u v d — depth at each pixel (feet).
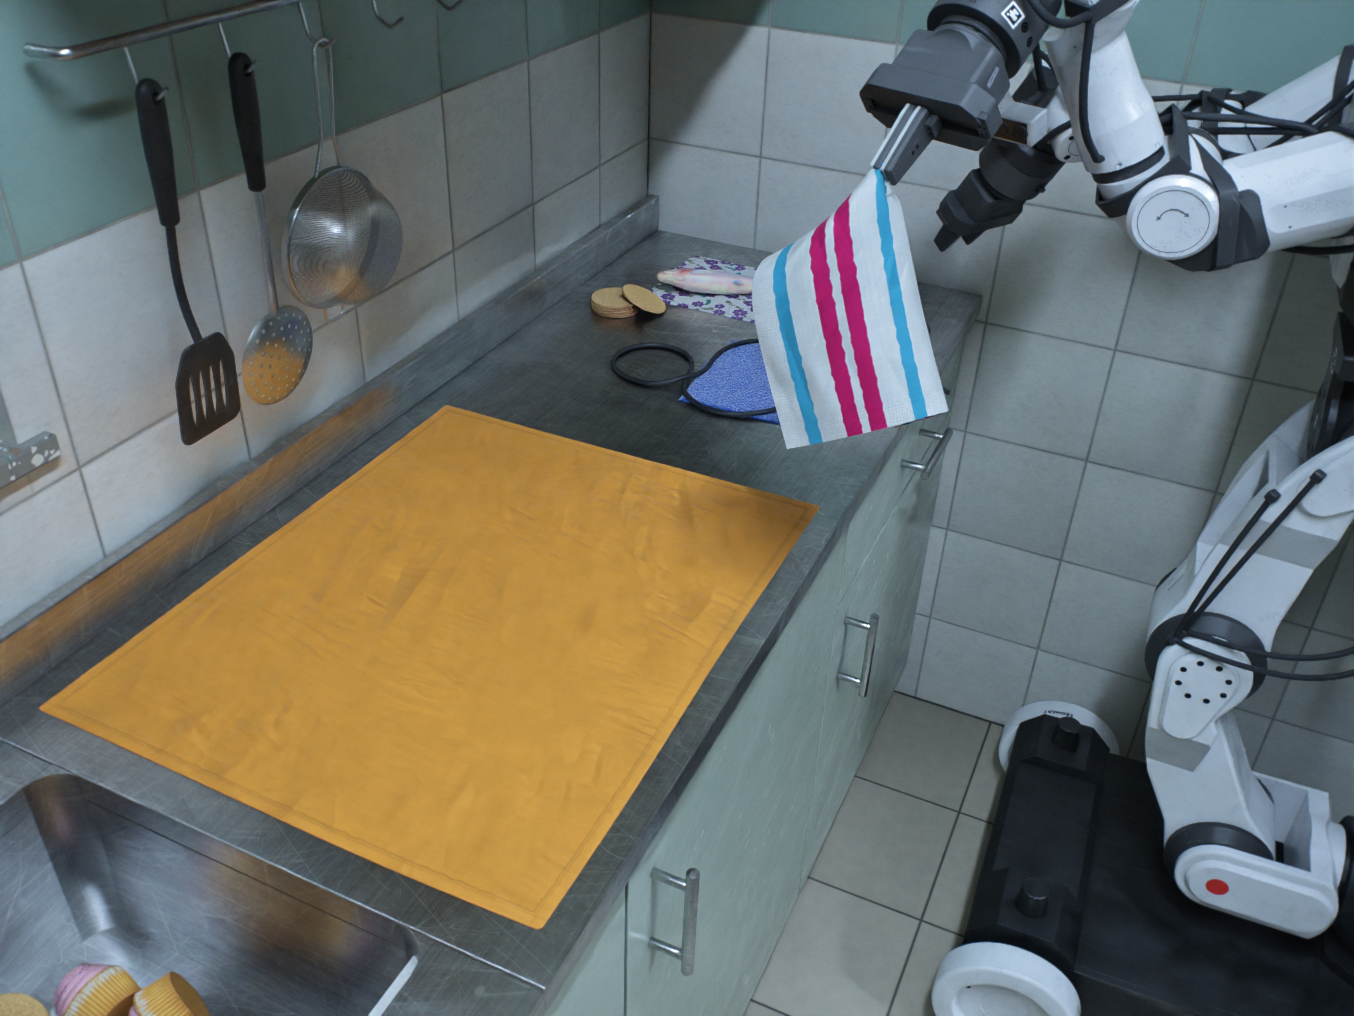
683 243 6.513
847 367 3.252
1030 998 5.300
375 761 3.243
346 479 4.422
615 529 4.205
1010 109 3.350
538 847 3.017
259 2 3.463
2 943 3.197
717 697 3.506
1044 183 4.663
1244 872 5.201
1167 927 5.533
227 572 3.922
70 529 3.550
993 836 5.911
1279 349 5.610
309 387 4.399
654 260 6.296
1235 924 5.558
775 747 4.466
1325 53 4.943
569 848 3.017
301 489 4.356
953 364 6.003
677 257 6.341
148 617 3.721
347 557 4.014
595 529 4.201
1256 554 4.605
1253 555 4.612
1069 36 3.272
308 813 3.082
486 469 4.507
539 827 3.071
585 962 3.032
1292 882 5.152
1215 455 5.995
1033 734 6.423
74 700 3.397
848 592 4.999
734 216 6.479
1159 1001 5.211
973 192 4.770
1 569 3.360
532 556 4.054
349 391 4.626
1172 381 5.903
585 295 5.888
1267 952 5.433
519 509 4.290
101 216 3.362
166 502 3.884
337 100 4.134
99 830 3.279
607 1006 3.316
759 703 4.044
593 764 3.262
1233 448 5.937
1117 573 6.558
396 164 4.527
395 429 4.739
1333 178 3.246
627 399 5.010
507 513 4.266
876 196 3.128
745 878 4.586
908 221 6.076
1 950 3.200
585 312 5.721
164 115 3.177
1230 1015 5.157
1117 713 7.013
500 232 5.336
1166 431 6.042
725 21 5.969
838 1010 5.735
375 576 3.932
